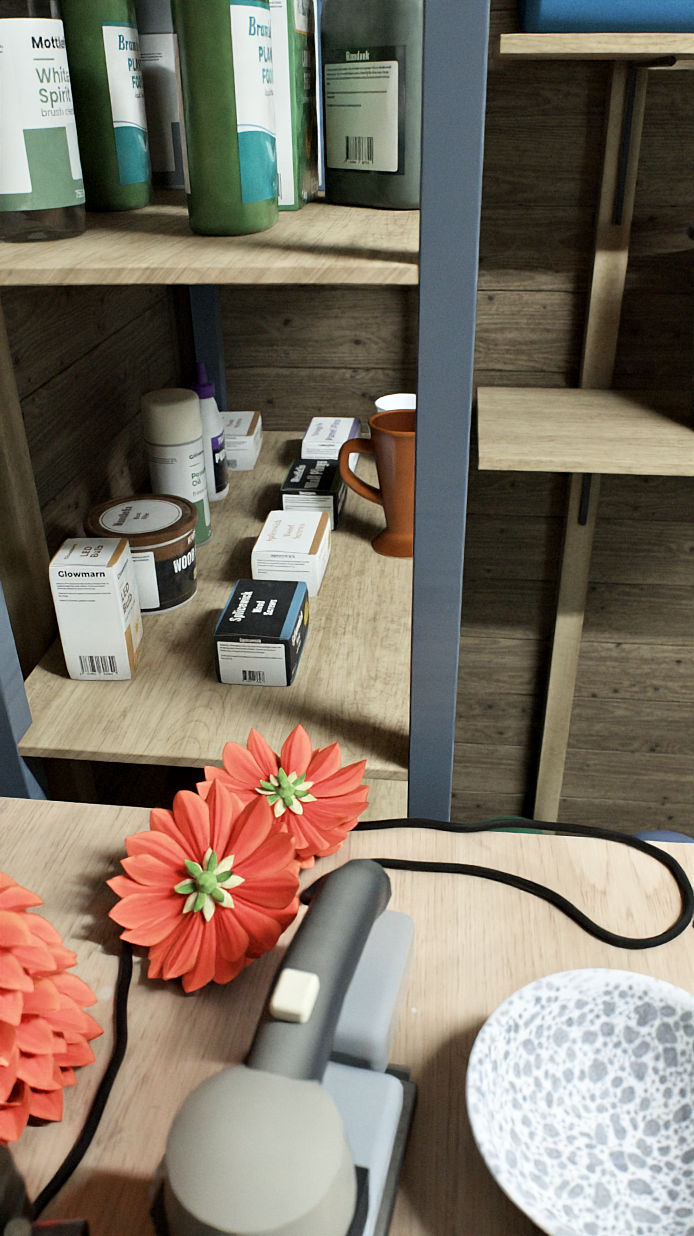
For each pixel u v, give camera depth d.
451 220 0.528
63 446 1.037
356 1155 0.429
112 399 1.179
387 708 0.807
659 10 0.905
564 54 0.940
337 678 0.849
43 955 0.465
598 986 0.491
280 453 1.358
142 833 0.597
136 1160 0.468
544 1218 0.383
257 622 0.836
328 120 0.788
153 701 0.822
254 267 0.555
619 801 1.819
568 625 1.583
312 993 0.381
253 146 0.631
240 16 0.588
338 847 0.646
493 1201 0.447
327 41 0.757
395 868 0.644
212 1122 0.342
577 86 1.219
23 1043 0.455
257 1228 0.319
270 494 1.225
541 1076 0.488
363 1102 0.453
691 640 1.621
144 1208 0.447
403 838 0.669
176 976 0.544
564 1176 0.456
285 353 1.449
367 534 1.113
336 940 0.418
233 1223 0.320
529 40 0.911
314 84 0.825
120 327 1.197
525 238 1.324
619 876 0.633
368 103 0.747
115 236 0.674
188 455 1.032
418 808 0.752
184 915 0.576
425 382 0.577
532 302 1.367
